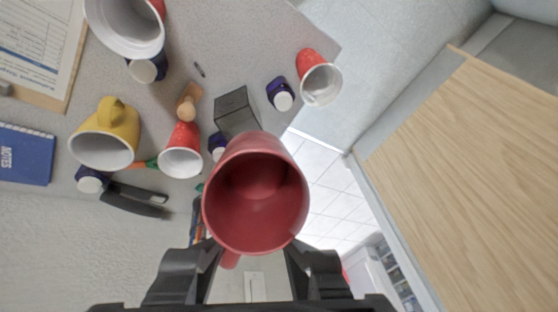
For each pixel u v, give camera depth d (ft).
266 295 2.282
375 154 5.895
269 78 1.568
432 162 4.672
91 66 1.293
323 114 5.670
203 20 1.261
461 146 4.319
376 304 0.383
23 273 1.501
